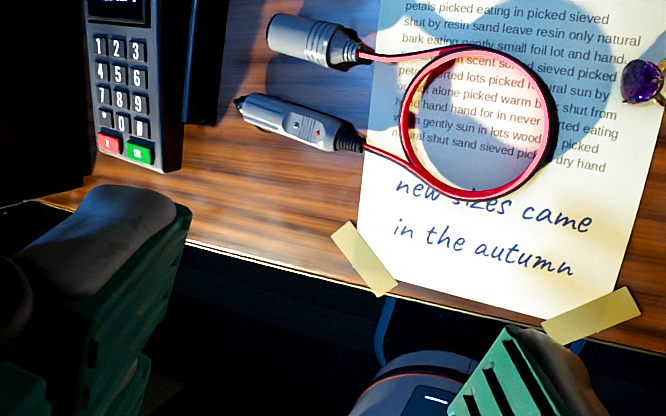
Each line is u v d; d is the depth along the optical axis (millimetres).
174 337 1856
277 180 299
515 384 57
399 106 248
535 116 216
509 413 56
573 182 214
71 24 353
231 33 289
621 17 186
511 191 218
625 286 213
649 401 1032
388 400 616
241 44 287
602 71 196
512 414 56
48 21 334
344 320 1420
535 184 224
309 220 295
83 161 398
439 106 238
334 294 1413
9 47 310
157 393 1668
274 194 303
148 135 293
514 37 211
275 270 1502
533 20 205
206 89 298
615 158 202
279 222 307
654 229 201
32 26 323
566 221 220
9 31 308
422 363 690
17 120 327
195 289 1714
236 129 305
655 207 199
